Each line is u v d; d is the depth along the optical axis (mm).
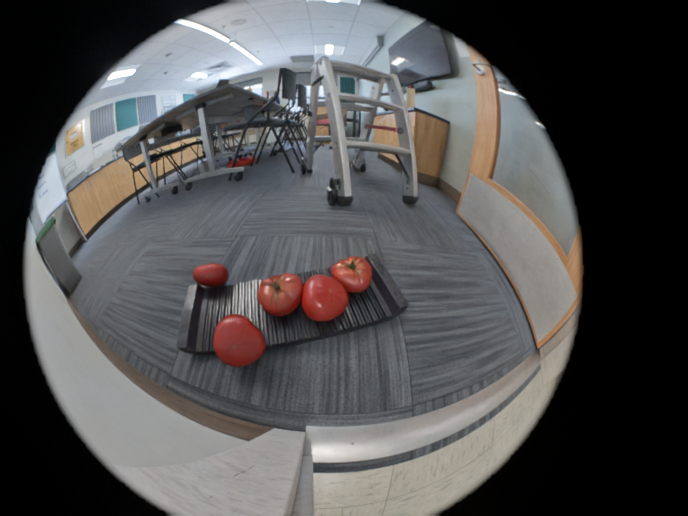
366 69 398
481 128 306
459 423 143
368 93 2205
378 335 328
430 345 293
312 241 559
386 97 1550
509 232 352
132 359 261
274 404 243
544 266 153
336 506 75
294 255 514
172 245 603
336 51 1447
